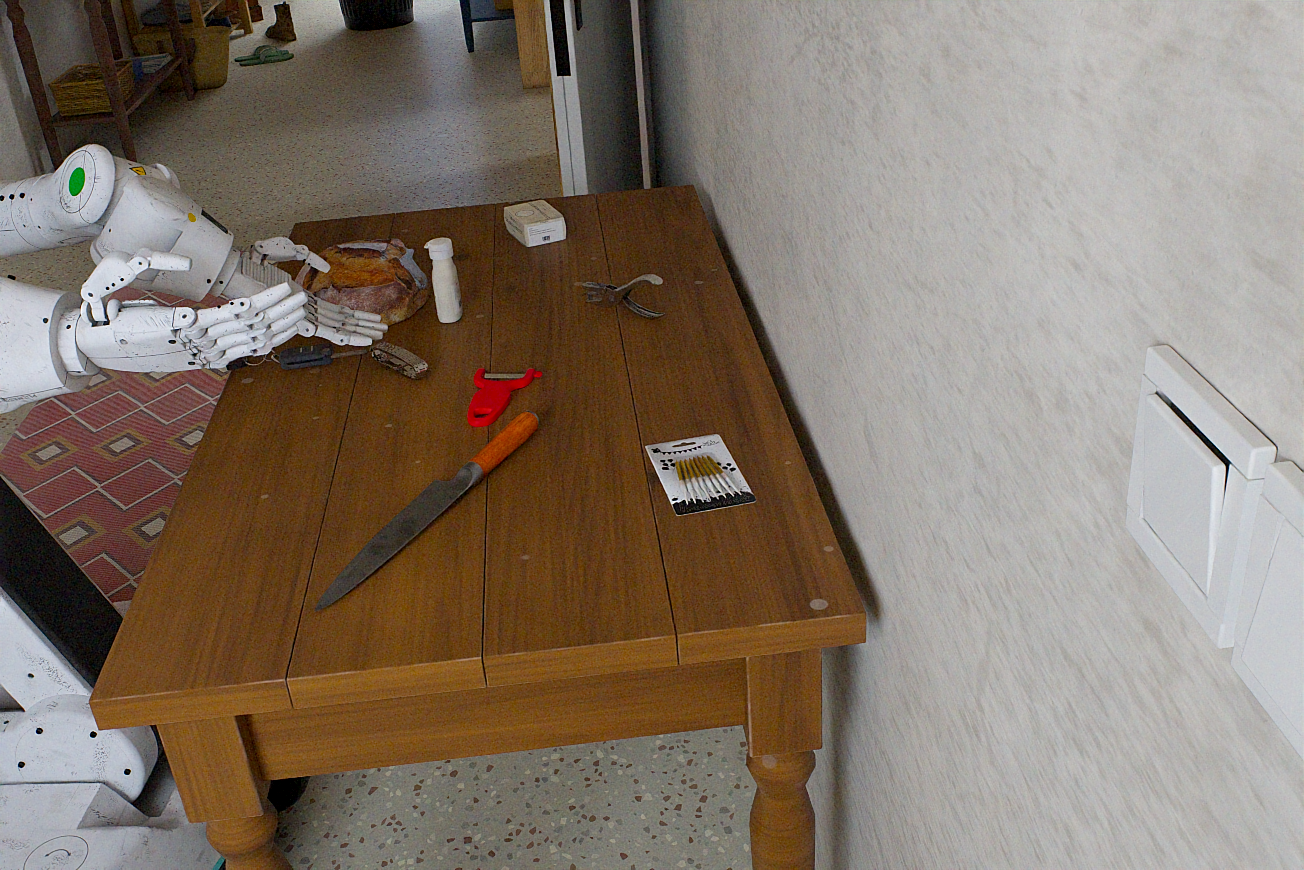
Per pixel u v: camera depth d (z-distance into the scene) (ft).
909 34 2.633
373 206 14.515
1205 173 1.488
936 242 2.602
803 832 3.888
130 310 3.318
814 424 4.197
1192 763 1.684
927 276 2.694
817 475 4.241
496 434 4.322
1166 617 1.718
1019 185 2.098
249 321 3.368
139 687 3.267
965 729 2.768
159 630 3.476
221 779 3.543
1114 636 1.902
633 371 4.672
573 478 4.037
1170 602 1.701
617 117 8.374
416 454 4.238
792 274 4.309
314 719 3.564
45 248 4.714
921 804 3.250
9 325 3.339
